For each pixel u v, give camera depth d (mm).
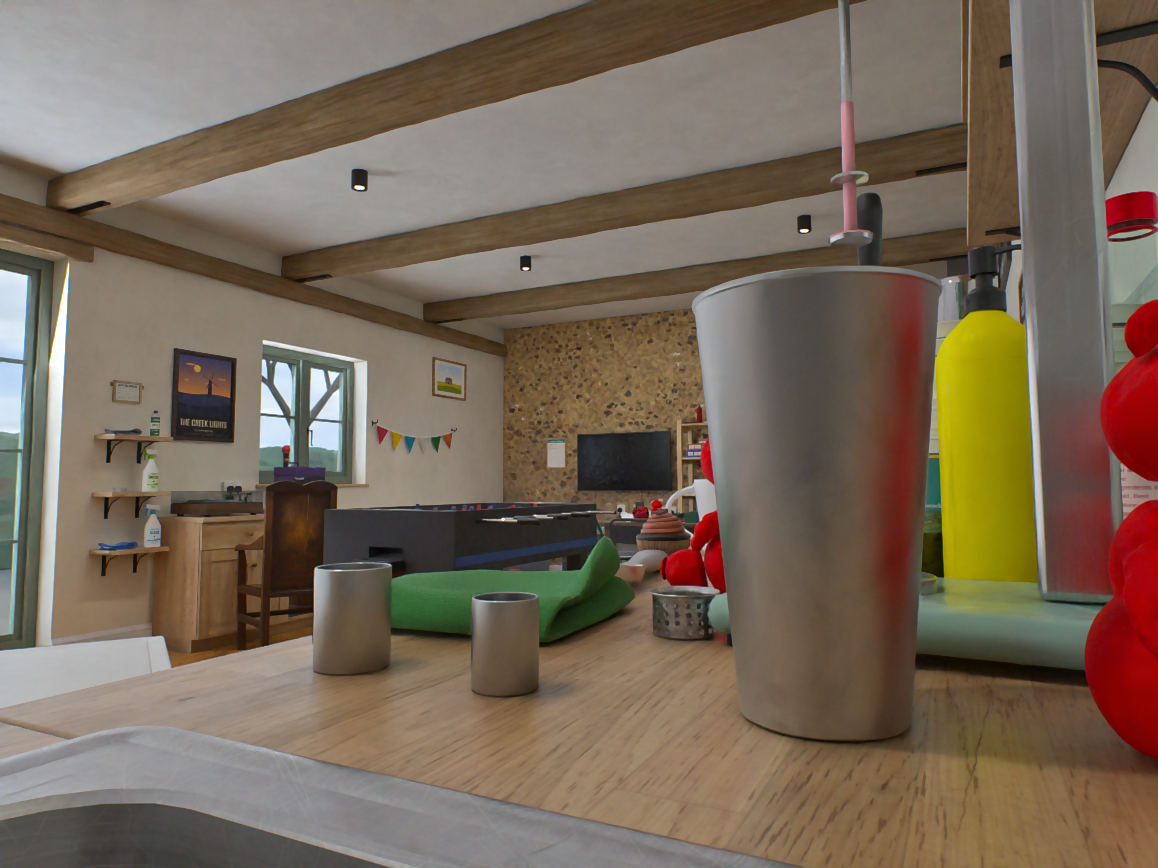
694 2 2552
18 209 4103
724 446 298
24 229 4160
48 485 4336
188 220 4999
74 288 4412
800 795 228
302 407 6097
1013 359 530
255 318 5542
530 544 3779
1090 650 264
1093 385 398
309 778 235
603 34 2704
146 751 261
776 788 233
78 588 4370
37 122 3644
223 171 3805
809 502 273
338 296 6206
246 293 5480
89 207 4257
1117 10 824
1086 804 221
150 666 1064
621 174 4285
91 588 4435
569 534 4154
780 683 281
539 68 2876
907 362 275
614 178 4341
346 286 6382
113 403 4590
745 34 2954
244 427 5422
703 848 187
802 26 2904
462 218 4983
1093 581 392
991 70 943
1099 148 405
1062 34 415
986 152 1178
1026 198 420
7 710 318
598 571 530
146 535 4579
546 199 4657
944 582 487
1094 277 401
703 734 284
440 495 7419
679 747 270
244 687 352
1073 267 406
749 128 3736
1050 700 326
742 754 263
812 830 205
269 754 253
